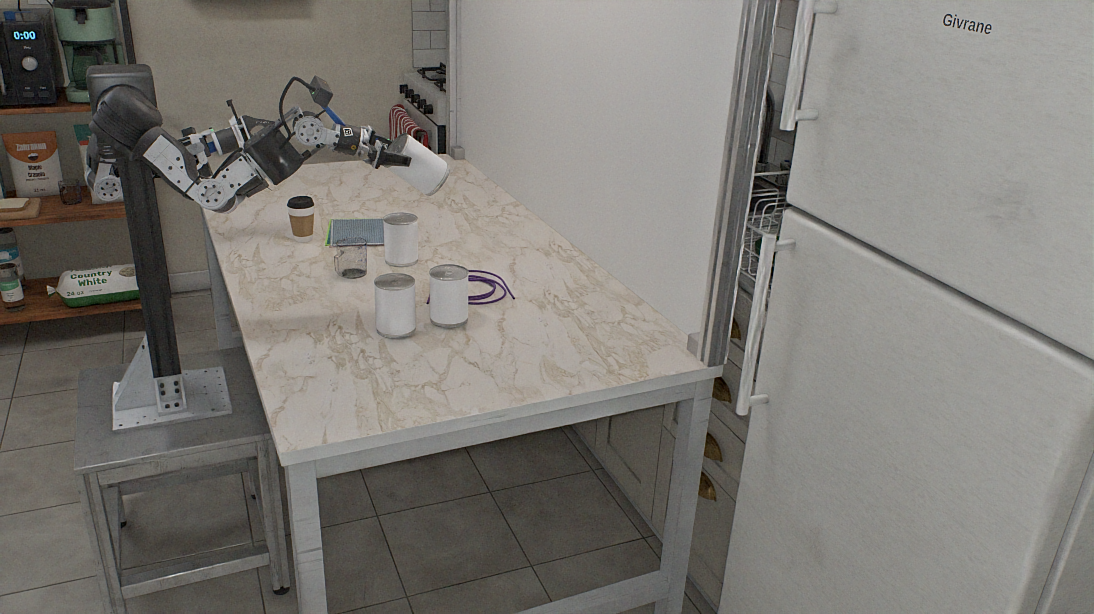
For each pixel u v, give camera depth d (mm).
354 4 3554
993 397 1145
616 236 2090
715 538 2054
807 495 1538
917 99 1199
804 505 1549
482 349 1769
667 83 1799
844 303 1387
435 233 2343
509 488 2626
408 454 1540
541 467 2728
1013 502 1137
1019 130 1060
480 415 1558
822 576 1527
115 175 2009
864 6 1267
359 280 2047
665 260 1904
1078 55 980
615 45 1968
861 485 1404
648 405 1730
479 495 2589
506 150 2641
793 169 1461
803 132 1426
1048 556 1132
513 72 2510
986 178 1112
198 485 2574
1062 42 995
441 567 2310
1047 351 1065
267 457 2028
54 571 2235
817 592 1546
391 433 1495
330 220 2380
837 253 1387
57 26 2926
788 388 1549
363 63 3662
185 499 2514
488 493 2600
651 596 1971
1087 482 1107
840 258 1382
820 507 1508
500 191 2690
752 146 1566
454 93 2931
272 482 2053
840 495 1455
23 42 2829
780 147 2551
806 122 1416
